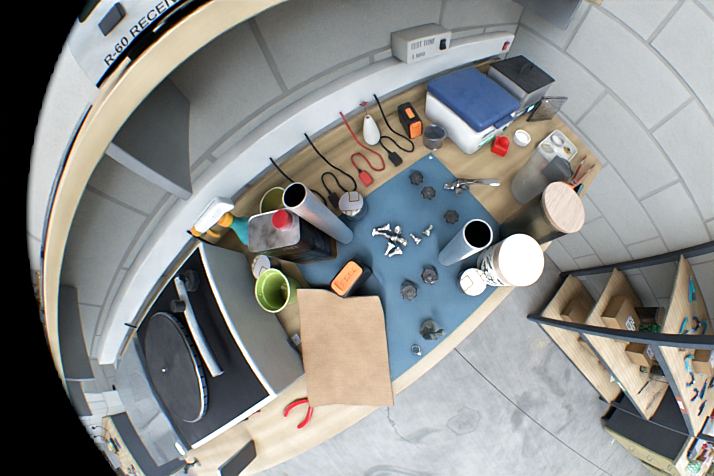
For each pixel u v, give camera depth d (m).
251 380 0.211
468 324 0.451
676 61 0.274
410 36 0.373
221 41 0.153
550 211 0.332
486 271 0.434
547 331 1.172
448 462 0.884
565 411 1.080
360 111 0.541
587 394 1.137
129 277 0.154
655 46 0.301
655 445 0.442
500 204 0.563
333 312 0.409
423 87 0.610
